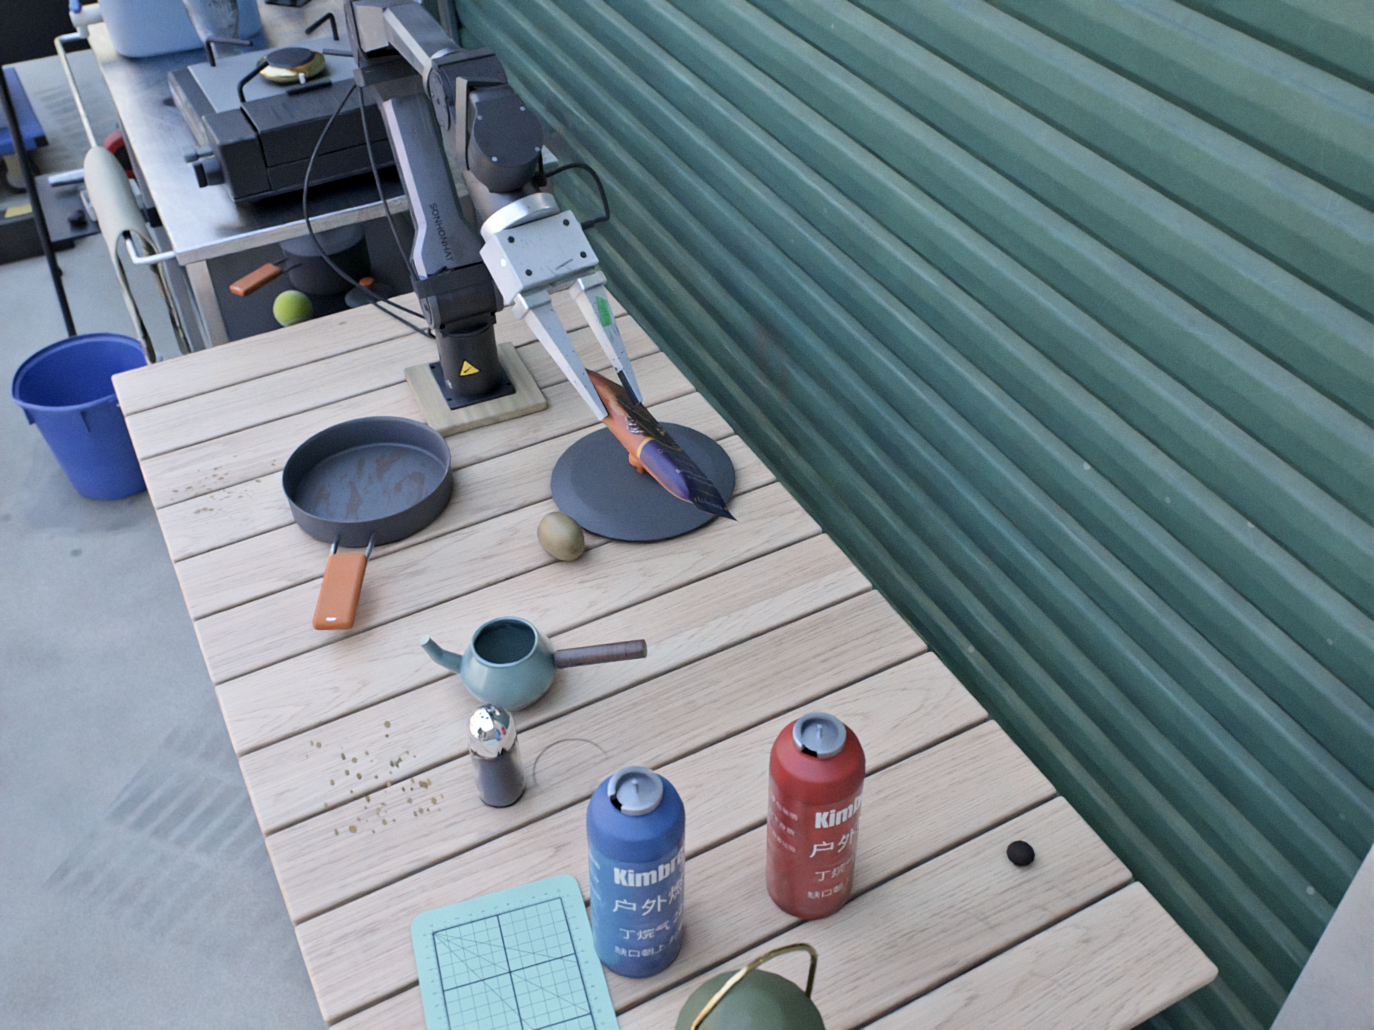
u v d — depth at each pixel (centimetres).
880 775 111.3
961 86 131.1
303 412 151.7
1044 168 122.6
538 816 109.2
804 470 193.6
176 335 186.2
